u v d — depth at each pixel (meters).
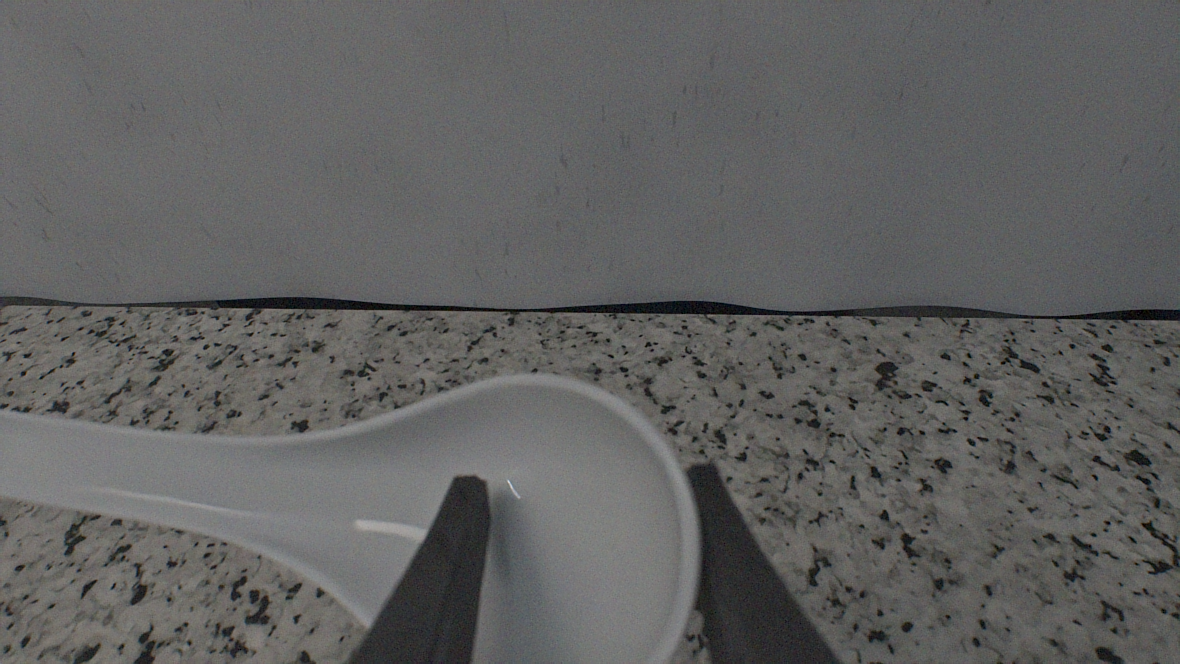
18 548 0.389
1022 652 0.323
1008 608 0.338
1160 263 0.454
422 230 0.473
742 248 0.471
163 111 0.425
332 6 0.366
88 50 0.396
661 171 0.433
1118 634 0.327
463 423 0.104
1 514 0.406
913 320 0.489
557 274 0.493
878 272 0.475
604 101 0.397
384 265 0.500
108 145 0.441
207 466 0.109
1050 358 0.457
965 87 0.376
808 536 0.372
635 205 0.451
